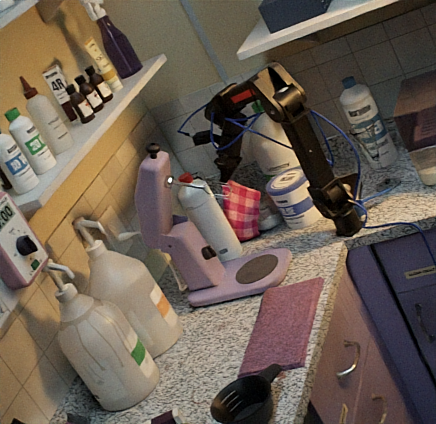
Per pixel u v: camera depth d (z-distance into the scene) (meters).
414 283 2.058
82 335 1.756
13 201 1.562
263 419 1.542
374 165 2.264
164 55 2.269
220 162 2.153
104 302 1.819
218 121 2.183
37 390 1.770
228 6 2.278
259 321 1.869
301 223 2.169
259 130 2.246
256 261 2.079
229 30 2.316
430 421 2.268
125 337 1.800
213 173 2.577
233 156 2.214
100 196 2.171
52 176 1.729
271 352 1.741
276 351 1.736
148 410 1.789
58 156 1.847
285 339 1.758
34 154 1.763
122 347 1.789
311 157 1.948
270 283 1.964
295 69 2.316
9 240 1.522
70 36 2.262
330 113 2.360
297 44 2.284
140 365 1.822
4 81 1.966
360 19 2.195
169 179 1.969
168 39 2.382
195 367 1.849
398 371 2.203
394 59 2.220
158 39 2.391
